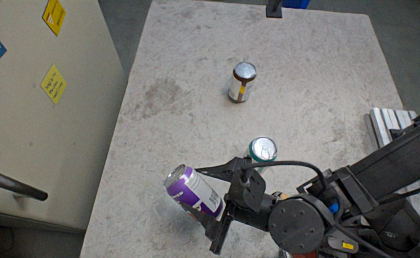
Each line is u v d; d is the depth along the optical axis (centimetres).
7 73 45.7
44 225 79.9
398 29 210.0
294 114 68.4
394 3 227.6
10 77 46.5
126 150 61.3
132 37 192.7
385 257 26.3
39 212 58.9
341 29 86.4
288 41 82.3
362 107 70.5
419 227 31.5
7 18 44.5
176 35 81.5
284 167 60.8
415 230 31.5
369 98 72.1
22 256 118.4
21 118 50.3
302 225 27.2
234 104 69.1
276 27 85.4
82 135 76.6
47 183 61.0
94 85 81.4
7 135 47.1
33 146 54.7
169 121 65.7
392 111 65.2
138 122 65.2
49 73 57.5
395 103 71.6
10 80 46.5
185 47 79.0
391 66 188.8
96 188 90.7
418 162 27.1
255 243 52.3
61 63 62.1
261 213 34.4
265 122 66.7
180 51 78.1
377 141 63.4
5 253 118.7
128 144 62.1
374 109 65.3
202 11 88.0
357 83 74.7
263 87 72.5
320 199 31.6
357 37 84.7
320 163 61.6
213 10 88.5
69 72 66.0
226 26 84.6
